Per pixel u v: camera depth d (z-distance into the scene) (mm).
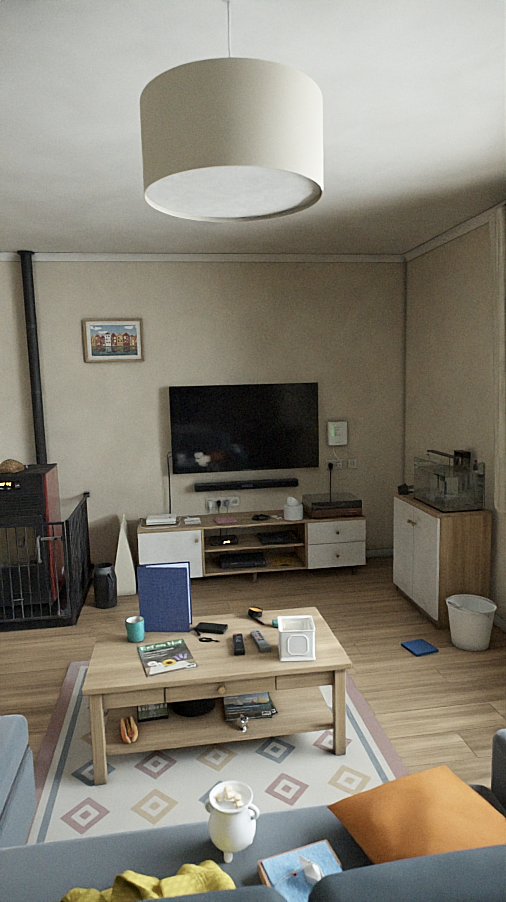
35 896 1337
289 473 4906
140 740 2398
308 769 2375
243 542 4615
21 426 4532
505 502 3308
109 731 2465
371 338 4857
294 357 4781
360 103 2083
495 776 1647
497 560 3653
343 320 4801
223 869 1397
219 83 1228
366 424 4950
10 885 1368
